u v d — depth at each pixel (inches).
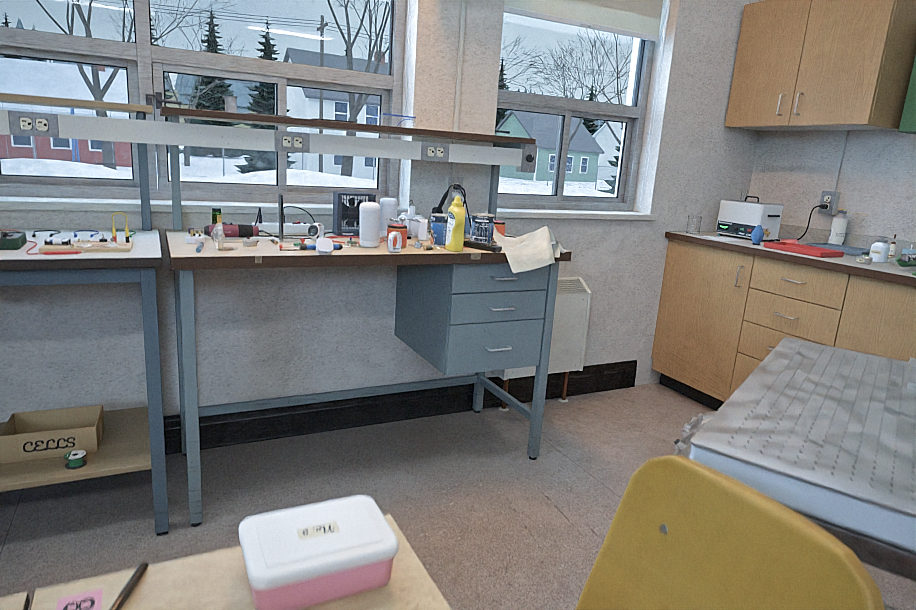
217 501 83.04
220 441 97.76
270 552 27.84
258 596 26.74
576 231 120.27
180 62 87.69
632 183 130.25
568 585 71.07
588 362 130.02
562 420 116.64
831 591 28.29
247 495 84.93
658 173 126.14
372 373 107.67
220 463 92.88
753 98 123.68
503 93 111.66
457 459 98.93
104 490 83.86
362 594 28.96
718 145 131.83
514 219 113.19
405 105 102.35
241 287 94.05
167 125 75.82
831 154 122.31
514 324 92.23
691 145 128.36
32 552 70.65
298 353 100.69
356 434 105.30
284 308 97.84
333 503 32.09
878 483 35.60
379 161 106.12
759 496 32.71
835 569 28.19
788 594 30.24
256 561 27.25
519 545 77.86
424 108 100.30
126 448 78.35
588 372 130.07
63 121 70.99
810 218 120.41
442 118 102.12
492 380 119.36
